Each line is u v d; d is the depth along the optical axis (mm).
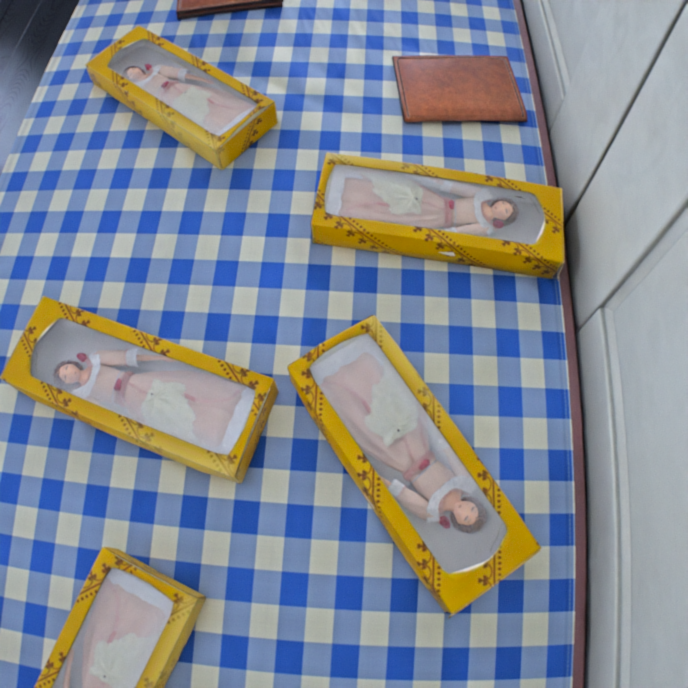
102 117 479
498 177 418
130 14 534
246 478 365
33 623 329
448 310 406
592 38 365
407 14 523
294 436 375
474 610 333
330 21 519
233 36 514
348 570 344
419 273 417
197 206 440
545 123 471
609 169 350
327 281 415
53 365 392
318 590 339
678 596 246
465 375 388
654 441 292
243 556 347
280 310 407
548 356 392
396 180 423
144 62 501
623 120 330
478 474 340
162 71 477
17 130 1466
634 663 276
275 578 342
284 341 399
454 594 314
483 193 421
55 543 349
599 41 353
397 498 344
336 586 340
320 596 338
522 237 425
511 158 455
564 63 445
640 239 307
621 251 333
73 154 464
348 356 373
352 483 363
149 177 452
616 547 312
